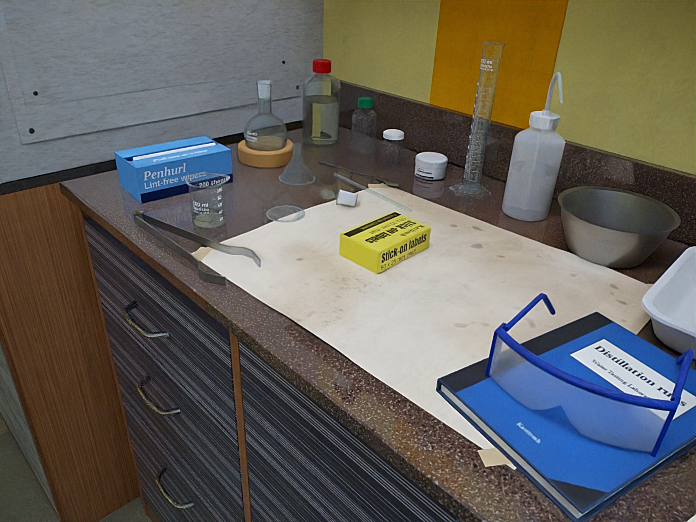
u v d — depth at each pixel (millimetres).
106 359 1234
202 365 807
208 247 785
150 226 804
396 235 763
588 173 929
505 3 958
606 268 772
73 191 936
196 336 788
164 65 1067
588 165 925
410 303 681
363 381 559
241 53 1170
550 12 908
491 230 866
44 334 1112
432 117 1125
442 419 517
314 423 618
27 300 1062
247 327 629
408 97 1179
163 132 1121
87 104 998
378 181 1028
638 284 741
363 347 604
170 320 843
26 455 1439
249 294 687
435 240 830
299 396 623
